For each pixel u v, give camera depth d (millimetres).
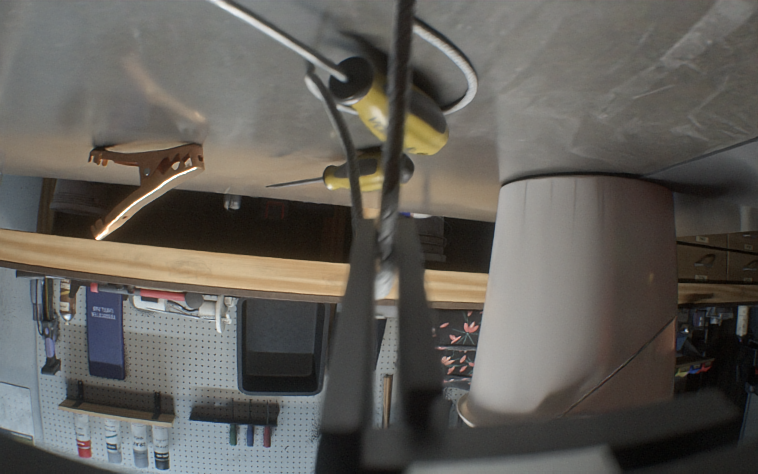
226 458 1662
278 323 1686
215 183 642
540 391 404
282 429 1767
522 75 230
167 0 166
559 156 379
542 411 398
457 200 657
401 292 75
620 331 386
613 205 405
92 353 1489
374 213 1267
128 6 167
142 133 381
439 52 215
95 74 240
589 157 370
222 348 1698
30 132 363
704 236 1742
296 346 1734
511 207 480
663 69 192
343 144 191
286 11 182
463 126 328
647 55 183
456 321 1330
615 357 382
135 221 1647
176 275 1100
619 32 169
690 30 151
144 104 302
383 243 111
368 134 367
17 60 202
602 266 399
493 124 316
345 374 52
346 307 69
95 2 158
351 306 70
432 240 1484
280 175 559
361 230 108
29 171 584
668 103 231
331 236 1841
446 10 175
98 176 619
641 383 379
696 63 177
